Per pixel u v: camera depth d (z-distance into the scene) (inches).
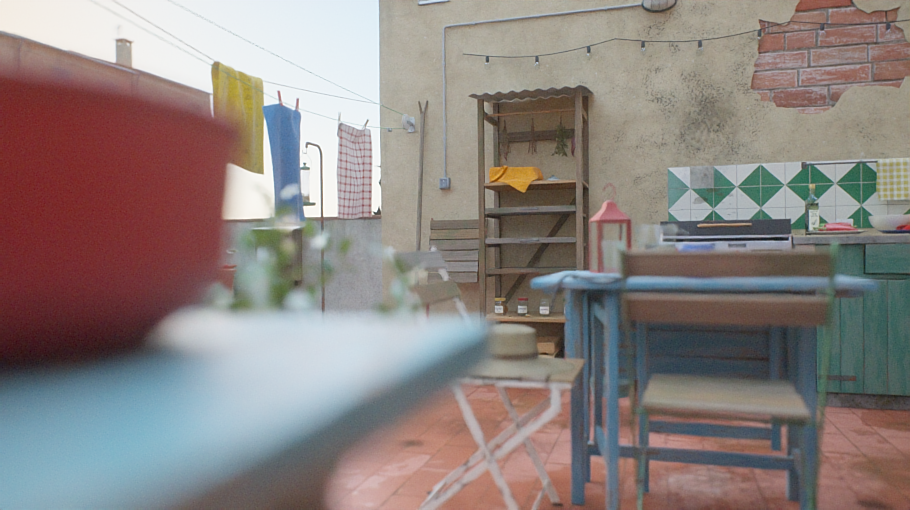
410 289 72.43
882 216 138.12
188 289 15.44
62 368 14.41
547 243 168.95
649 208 162.36
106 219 13.00
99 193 12.82
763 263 50.44
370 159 151.48
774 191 154.14
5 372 13.54
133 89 13.01
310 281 189.61
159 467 7.75
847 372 130.13
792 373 83.59
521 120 171.34
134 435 9.11
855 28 149.45
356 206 146.32
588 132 165.47
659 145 161.53
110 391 11.99
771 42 154.62
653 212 162.08
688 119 159.52
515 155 171.83
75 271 12.63
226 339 18.77
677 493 86.92
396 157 181.42
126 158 13.22
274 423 9.66
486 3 173.66
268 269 29.90
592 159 166.22
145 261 13.87
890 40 147.59
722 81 157.22
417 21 179.32
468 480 71.38
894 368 127.79
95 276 12.96
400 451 106.35
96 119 12.63
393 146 181.67
